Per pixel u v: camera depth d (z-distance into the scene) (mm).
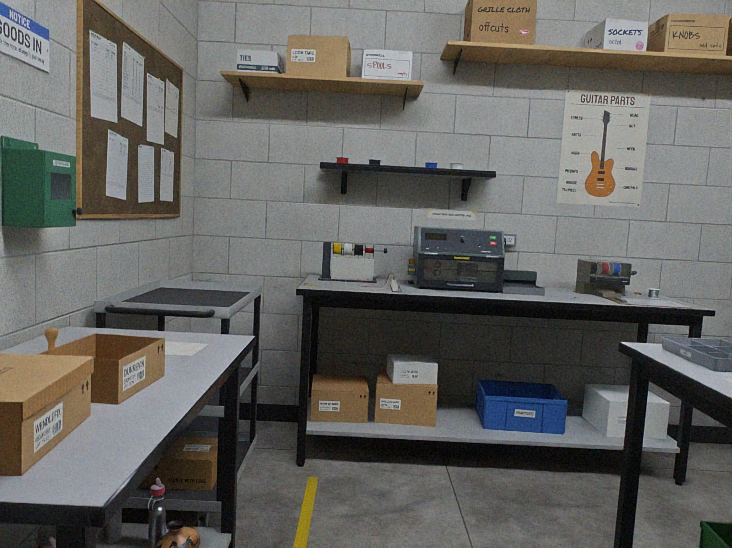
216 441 2437
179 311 1993
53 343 1517
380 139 3280
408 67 2993
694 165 3297
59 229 1869
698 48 2973
